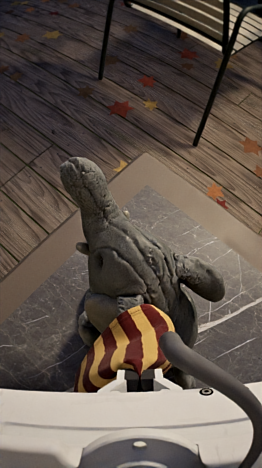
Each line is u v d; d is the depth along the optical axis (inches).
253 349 22.61
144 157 28.70
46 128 59.70
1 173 55.64
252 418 3.94
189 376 20.77
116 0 79.88
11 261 49.65
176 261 16.81
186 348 3.37
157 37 72.04
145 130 60.07
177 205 26.99
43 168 56.21
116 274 15.85
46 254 25.02
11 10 78.42
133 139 59.16
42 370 21.66
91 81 64.90
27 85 64.29
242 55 71.09
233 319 23.44
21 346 22.22
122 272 15.75
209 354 22.45
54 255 25.02
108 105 62.28
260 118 62.76
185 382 20.73
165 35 72.56
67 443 6.53
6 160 56.71
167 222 26.24
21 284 24.06
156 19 75.68
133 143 58.81
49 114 61.08
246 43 48.49
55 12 76.47
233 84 66.33
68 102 62.39
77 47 69.60
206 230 26.09
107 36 56.60
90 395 8.25
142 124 60.62
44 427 7.02
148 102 62.68
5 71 66.24
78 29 72.85
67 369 21.77
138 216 26.35
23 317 23.01
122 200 26.99
